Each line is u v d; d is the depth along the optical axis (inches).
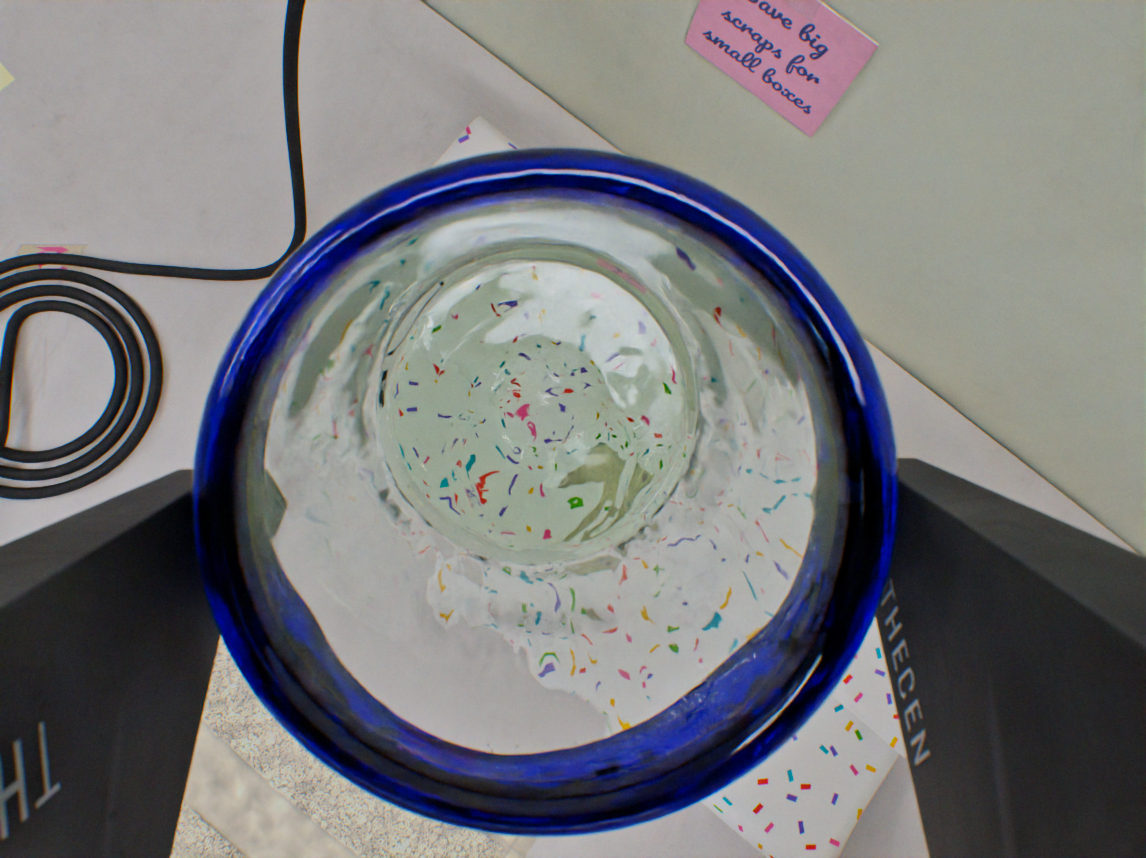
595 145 21.93
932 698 3.75
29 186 20.54
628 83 19.54
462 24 22.17
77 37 21.29
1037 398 19.10
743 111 17.69
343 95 21.60
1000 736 3.13
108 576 3.39
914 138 15.18
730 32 15.85
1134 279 14.45
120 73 21.22
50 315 20.05
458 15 21.92
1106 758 2.49
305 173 21.17
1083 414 18.45
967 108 13.87
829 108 15.79
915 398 21.48
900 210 17.01
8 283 19.87
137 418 19.82
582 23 18.80
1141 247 13.80
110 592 3.40
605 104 20.89
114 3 21.53
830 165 17.29
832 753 17.72
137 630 3.61
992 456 21.39
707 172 20.43
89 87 21.09
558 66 20.86
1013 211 15.04
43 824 2.91
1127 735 2.39
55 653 3.02
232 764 18.56
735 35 15.83
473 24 21.81
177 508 4.00
